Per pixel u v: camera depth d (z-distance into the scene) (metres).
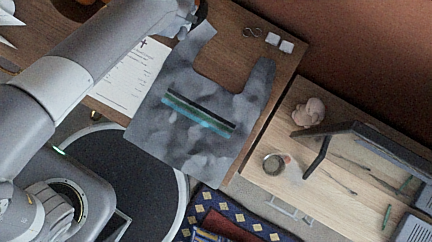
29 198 0.625
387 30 0.754
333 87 1.281
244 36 0.993
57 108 0.475
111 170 1.512
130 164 1.513
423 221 1.231
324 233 1.757
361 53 0.917
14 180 0.920
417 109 1.058
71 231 0.860
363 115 1.285
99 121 1.786
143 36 0.597
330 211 1.268
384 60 0.885
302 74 1.334
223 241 1.669
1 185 0.440
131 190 1.507
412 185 0.832
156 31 0.654
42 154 0.923
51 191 0.812
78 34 0.522
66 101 0.487
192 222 1.750
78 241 0.912
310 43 1.031
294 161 1.277
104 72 0.541
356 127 0.668
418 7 0.633
